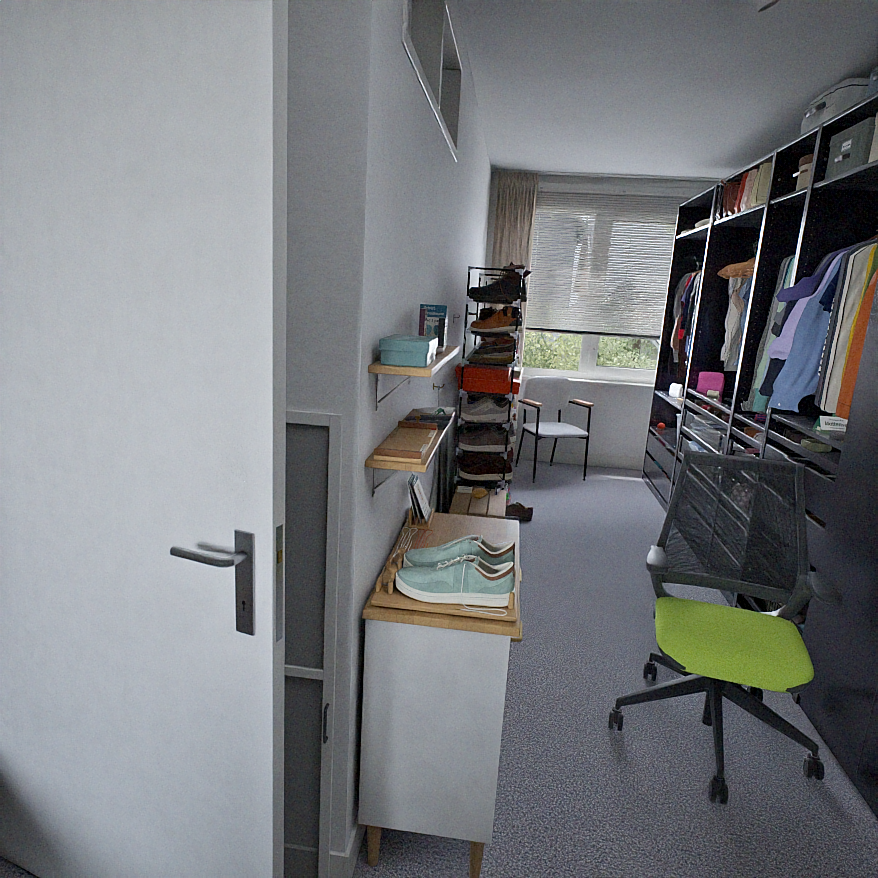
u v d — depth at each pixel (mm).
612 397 5914
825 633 2330
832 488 2416
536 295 5754
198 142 1026
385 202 1447
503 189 5508
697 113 3565
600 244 5593
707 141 4148
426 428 1768
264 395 1071
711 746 2272
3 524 1404
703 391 4319
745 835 1896
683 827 1911
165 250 1092
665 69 2932
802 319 2782
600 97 3389
